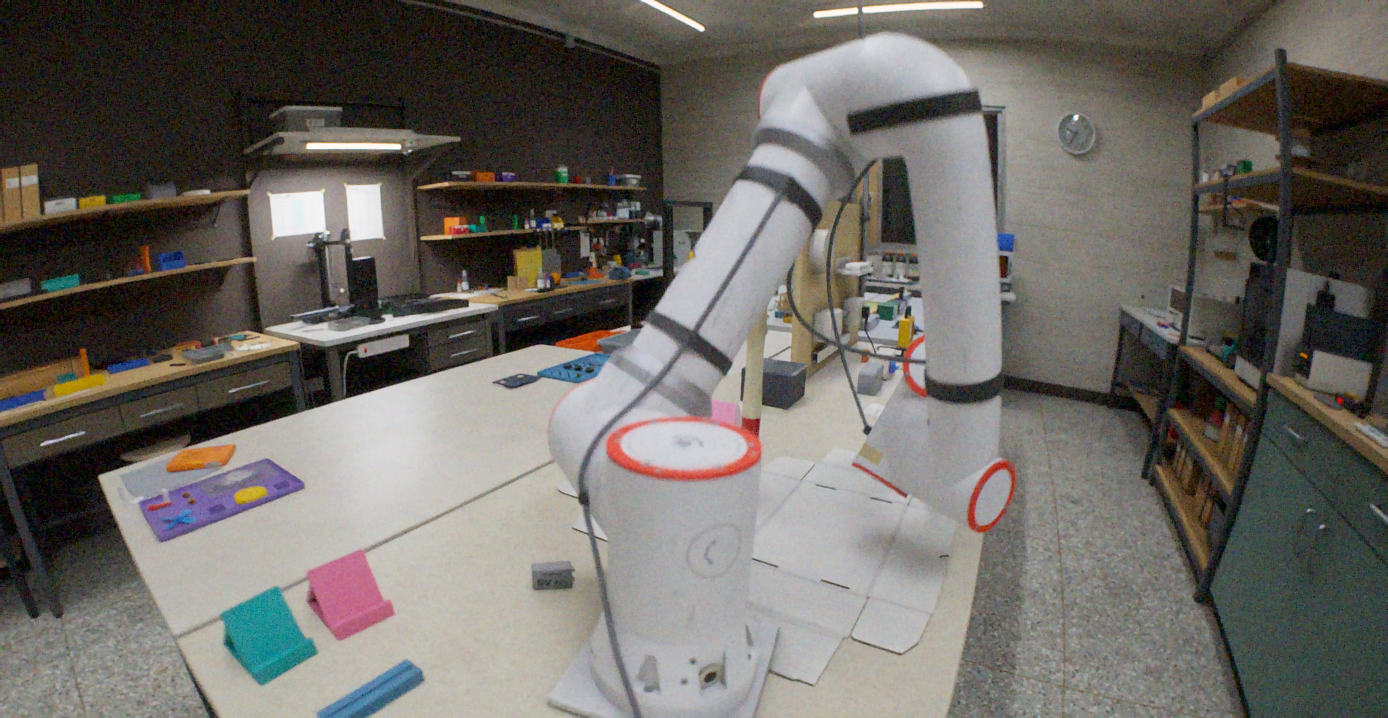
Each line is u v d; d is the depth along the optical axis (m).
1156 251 2.754
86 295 2.010
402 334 2.558
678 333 0.516
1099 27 2.482
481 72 3.454
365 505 0.828
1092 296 3.166
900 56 0.398
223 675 0.475
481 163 3.609
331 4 2.587
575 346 1.822
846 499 0.775
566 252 4.391
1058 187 3.145
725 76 4.579
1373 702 0.319
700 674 0.418
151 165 2.121
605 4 3.521
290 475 0.914
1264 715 0.651
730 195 0.536
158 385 1.829
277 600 0.523
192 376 1.928
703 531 0.384
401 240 3.264
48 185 1.778
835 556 0.643
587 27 4.016
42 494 1.944
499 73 3.568
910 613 0.526
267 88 2.458
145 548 0.689
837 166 0.495
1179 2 1.691
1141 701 1.010
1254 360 1.186
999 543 1.894
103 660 1.413
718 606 0.407
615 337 1.835
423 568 0.669
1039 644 1.347
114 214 2.037
